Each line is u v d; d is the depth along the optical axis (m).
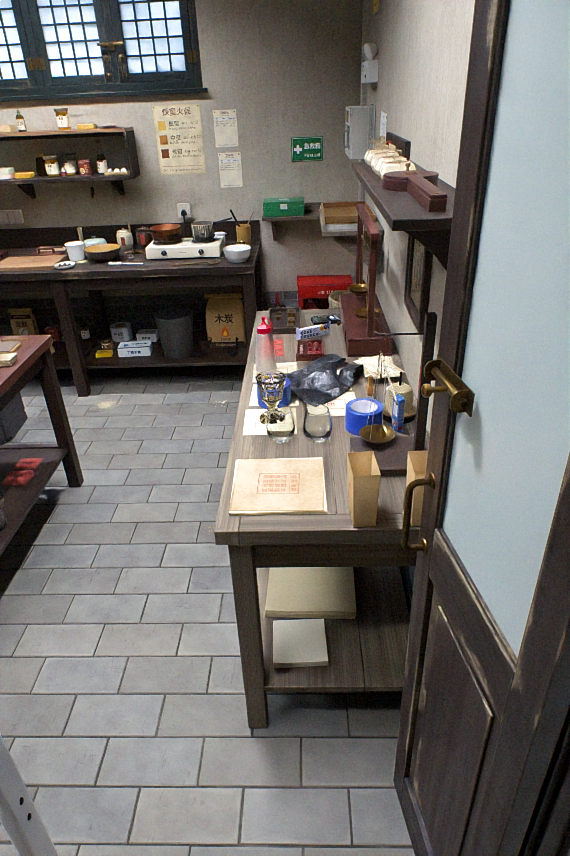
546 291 0.669
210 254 3.574
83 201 3.897
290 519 1.407
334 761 1.719
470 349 0.887
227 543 1.397
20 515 2.407
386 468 1.538
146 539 2.613
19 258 3.680
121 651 2.089
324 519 1.402
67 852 1.536
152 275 3.439
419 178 1.322
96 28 3.429
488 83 0.729
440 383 0.942
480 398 0.870
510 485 0.803
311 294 3.943
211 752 1.756
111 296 4.230
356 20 3.356
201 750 1.766
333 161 3.737
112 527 2.695
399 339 2.265
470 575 0.975
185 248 3.566
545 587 0.712
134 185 3.839
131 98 3.584
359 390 1.993
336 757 1.729
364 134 3.157
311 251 4.029
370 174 1.662
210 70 3.499
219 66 3.487
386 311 2.607
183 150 3.723
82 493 2.937
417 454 1.378
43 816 1.616
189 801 1.636
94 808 1.629
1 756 0.776
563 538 0.662
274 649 1.801
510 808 0.878
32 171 3.810
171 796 1.649
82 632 2.170
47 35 3.452
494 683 0.892
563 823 0.905
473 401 0.863
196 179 3.811
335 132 3.652
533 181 0.673
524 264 0.710
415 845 1.472
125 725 1.842
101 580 2.402
